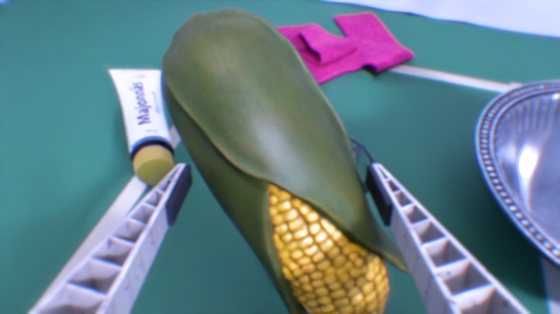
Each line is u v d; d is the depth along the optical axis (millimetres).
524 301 307
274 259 139
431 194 379
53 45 553
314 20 613
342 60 529
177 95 136
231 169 134
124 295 95
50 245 335
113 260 112
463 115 461
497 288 90
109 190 377
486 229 353
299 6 645
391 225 130
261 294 308
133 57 534
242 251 334
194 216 358
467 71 524
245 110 129
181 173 150
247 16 147
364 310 144
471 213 364
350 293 139
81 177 387
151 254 115
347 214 135
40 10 625
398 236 122
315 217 133
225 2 651
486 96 487
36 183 381
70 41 561
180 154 411
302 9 637
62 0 649
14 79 497
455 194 380
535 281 318
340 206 134
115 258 112
